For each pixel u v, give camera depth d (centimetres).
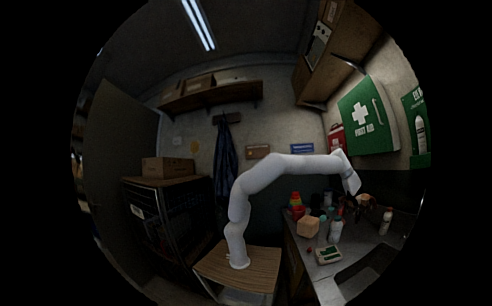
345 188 37.7
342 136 62.0
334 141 72.6
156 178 57.4
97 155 25.3
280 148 95.9
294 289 26.2
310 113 97.0
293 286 29.6
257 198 92.5
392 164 22.8
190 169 91.5
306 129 95.6
